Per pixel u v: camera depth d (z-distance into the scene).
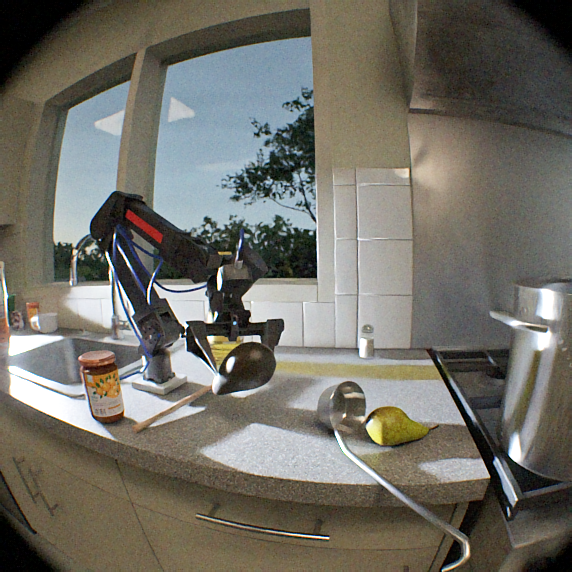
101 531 0.554
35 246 1.280
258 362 0.449
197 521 0.465
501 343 0.874
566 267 0.797
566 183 0.759
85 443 0.444
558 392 0.274
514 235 0.828
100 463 0.496
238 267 0.497
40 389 0.557
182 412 0.548
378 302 0.931
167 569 0.522
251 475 0.380
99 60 1.024
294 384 0.696
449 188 0.853
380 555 0.408
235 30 0.966
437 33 0.737
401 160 0.873
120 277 0.633
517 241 0.828
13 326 1.078
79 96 1.200
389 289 0.920
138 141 1.083
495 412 0.551
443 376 0.730
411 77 0.673
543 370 0.298
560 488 0.241
